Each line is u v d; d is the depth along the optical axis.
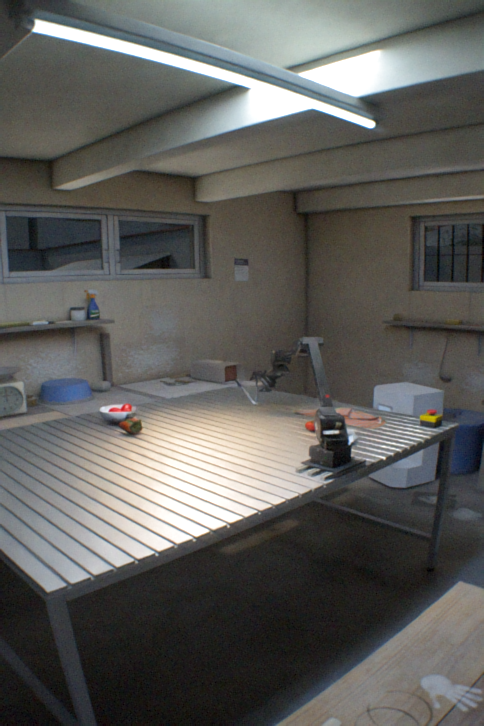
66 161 2.891
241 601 2.184
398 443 1.940
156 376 3.870
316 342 1.849
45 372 3.285
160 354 3.859
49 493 1.512
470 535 2.695
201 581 2.351
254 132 1.981
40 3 0.858
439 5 1.180
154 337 3.796
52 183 3.053
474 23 1.216
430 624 0.910
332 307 4.645
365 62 1.484
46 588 1.010
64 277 3.336
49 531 1.268
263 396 2.781
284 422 2.267
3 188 2.876
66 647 1.057
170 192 3.648
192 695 1.604
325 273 4.622
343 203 4.161
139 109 2.138
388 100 1.555
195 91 1.931
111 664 1.761
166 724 1.466
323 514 3.049
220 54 1.164
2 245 3.029
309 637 1.917
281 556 2.572
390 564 2.450
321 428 1.660
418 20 1.276
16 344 3.127
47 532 1.262
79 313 3.219
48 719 1.466
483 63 1.237
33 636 1.909
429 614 0.942
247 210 4.160
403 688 0.743
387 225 4.086
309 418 2.325
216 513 1.378
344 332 4.607
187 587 2.300
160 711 1.525
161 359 3.870
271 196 4.307
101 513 1.379
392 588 2.238
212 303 4.097
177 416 2.395
